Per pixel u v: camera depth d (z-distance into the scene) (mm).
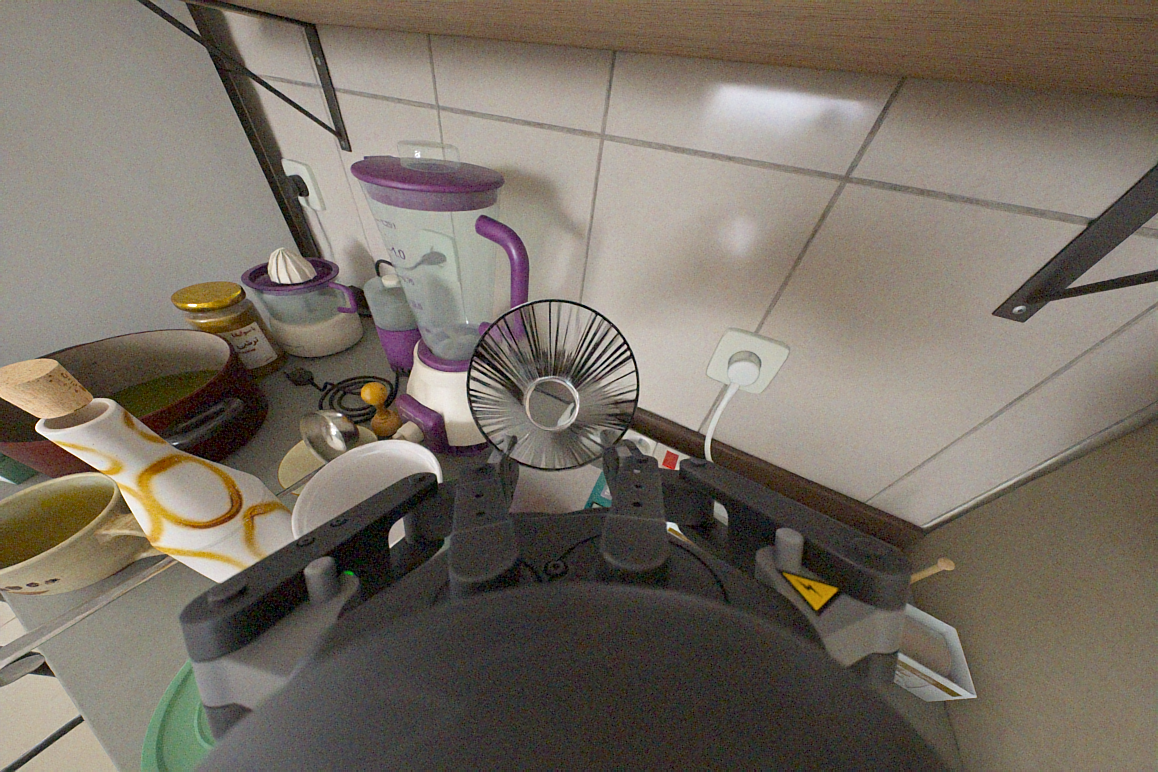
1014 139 243
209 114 530
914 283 313
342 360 638
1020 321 292
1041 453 342
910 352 345
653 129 341
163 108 489
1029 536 333
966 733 317
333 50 460
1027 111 234
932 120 255
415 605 55
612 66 329
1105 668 253
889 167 279
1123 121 219
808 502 495
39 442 325
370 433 492
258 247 650
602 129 363
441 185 268
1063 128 231
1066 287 268
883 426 400
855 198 300
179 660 301
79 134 439
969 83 238
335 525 78
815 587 63
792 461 488
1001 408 338
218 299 488
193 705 275
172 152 512
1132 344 272
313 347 610
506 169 440
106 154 462
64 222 453
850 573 60
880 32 162
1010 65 183
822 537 67
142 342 471
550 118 380
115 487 327
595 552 66
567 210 433
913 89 251
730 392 431
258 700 53
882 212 297
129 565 348
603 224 421
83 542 298
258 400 494
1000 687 307
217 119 540
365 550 78
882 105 262
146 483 233
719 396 487
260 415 494
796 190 315
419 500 95
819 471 476
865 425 409
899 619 58
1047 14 119
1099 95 218
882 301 332
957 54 178
